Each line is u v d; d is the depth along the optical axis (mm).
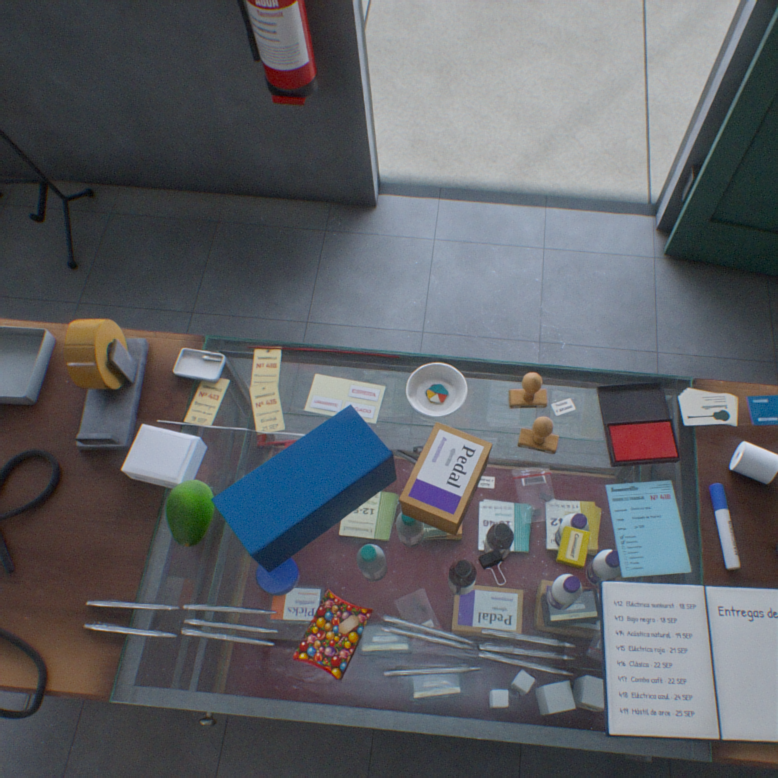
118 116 2179
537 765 1760
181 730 1782
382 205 2454
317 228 2411
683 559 995
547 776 1751
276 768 1751
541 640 940
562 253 2382
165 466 1000
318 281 2325
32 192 2459
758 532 1012
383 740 1779
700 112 2033
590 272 2352
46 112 2191
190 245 2377
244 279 2325
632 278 2345
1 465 1039
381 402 1087
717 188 2062
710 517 1020
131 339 1105
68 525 1004
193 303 2286
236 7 1806
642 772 1757
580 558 975
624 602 959
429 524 1003
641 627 947
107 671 927
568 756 1769
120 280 2318
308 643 930
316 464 937
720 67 1888
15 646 938
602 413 1074
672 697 912
